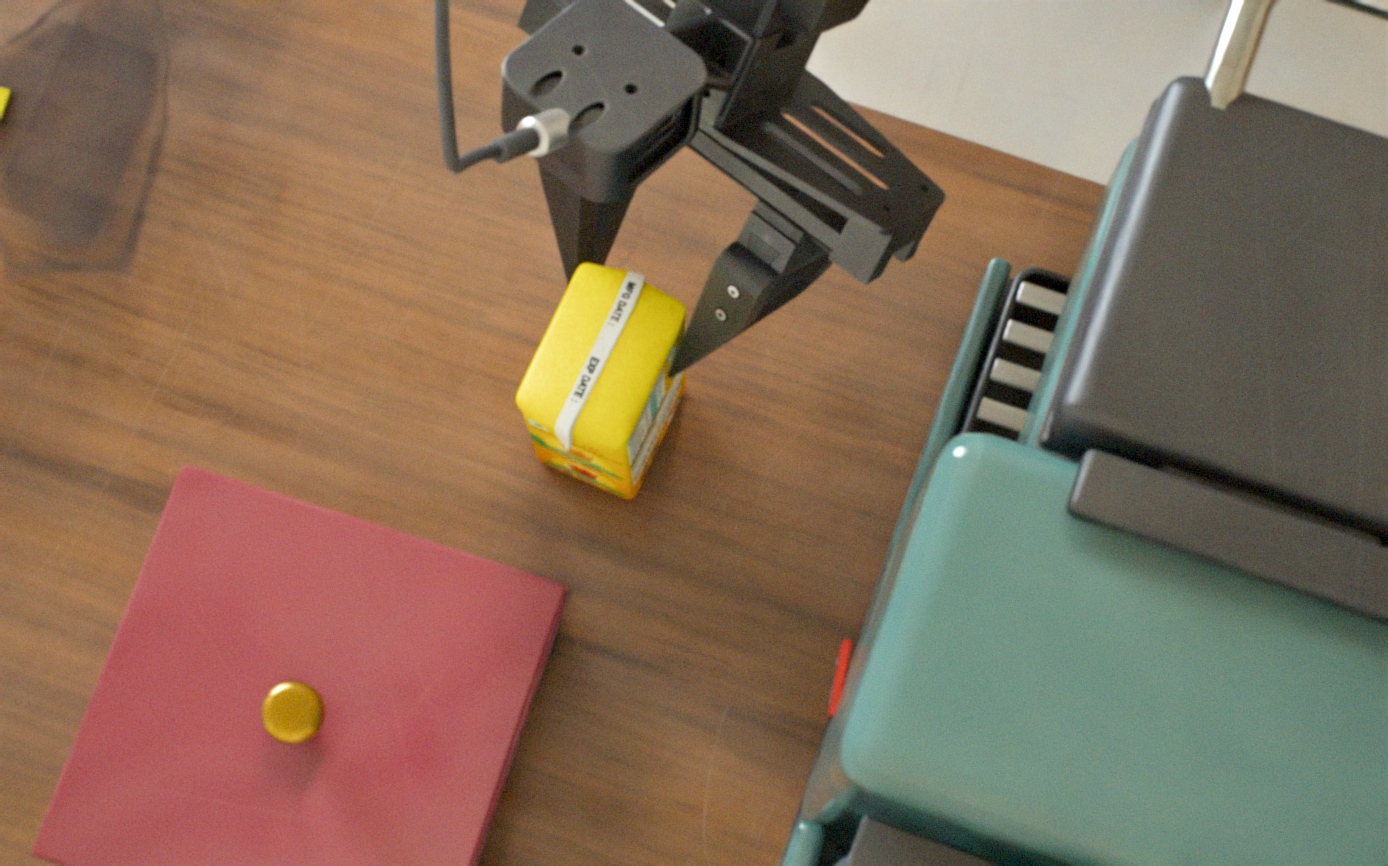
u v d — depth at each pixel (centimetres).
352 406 84.6
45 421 84.6
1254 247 57.8
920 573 56.5
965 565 56.4
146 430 84.5
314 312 85.5
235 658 77.9
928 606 56.2
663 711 81.7
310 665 77.8
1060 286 80.3
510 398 84.6
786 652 82.1
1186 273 57.6
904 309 85.4
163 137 87.4
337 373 84.9
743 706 81.7
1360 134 58.6
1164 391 56.8
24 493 83.9
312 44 88.3
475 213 86.5
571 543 83.2
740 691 81.8
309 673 77.8
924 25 105.8
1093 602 56.1
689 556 83.1
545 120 60.4
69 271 86.0
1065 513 56.7
